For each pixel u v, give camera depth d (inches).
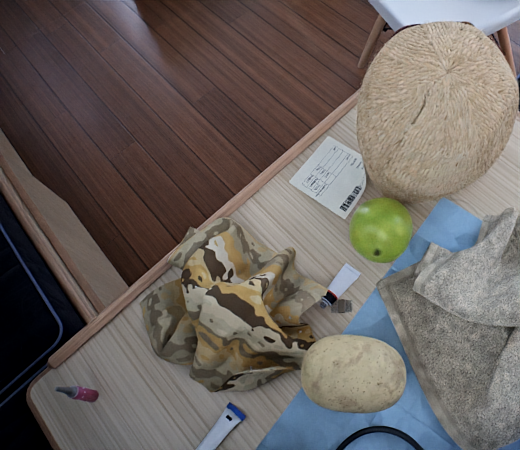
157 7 73.63
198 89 64.98
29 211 42.64
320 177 24.15
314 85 64.45
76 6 74.78
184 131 61.57
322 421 18.62
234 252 20.78
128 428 18.70
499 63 20.76
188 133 61.39
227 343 18.61
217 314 18.25
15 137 62.29
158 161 59.45
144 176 58.44
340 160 24.59
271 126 61.39
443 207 23.04
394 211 20.43
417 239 22.29
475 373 19.10
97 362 20.03
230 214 23.19
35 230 40.00
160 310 20.48
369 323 20.47
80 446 18.39
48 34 71.88
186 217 55.44
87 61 68.59
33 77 67.55
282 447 18.19
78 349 20.33
